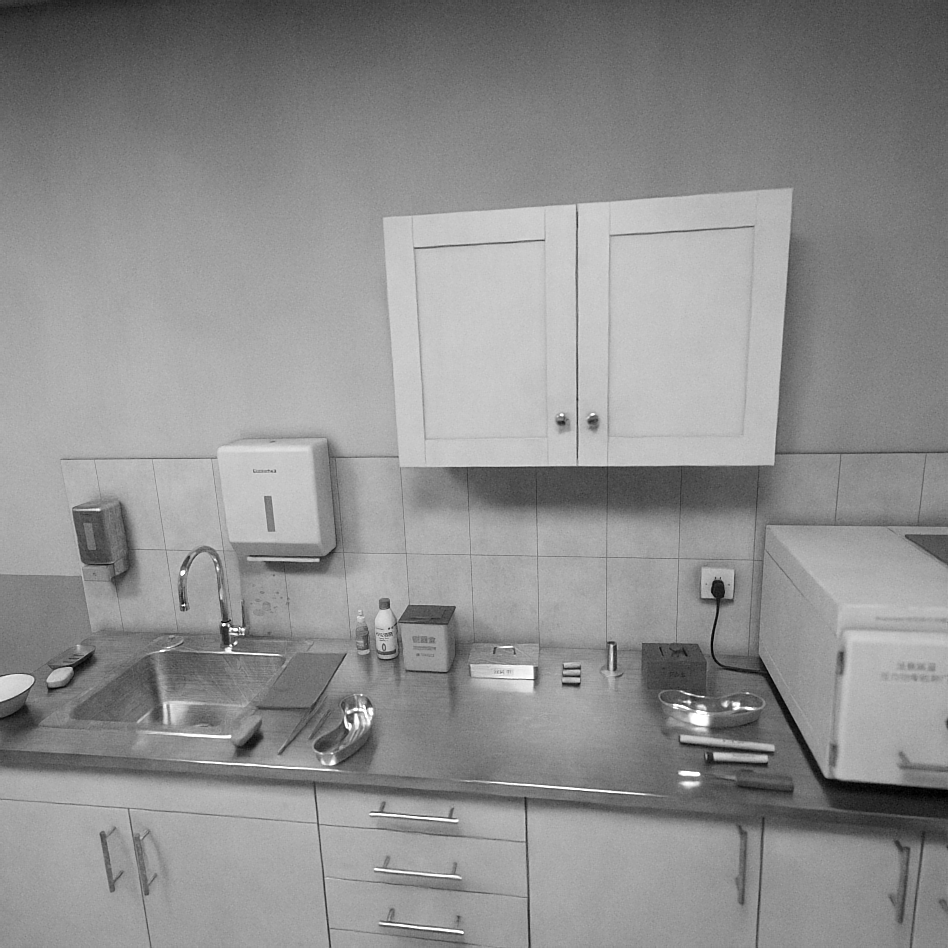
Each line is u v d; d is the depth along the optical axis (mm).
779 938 1424
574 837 1450
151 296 1949
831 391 1710
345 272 1841
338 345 1892
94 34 1805
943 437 1693
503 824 1472
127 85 1822
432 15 1662
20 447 2136
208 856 1628
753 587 1849
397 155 1749
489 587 1977
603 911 1481
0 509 2202
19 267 1995
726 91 1597
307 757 1514
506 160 1709
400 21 1676
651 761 1454
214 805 1590
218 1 1736
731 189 1642
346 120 1750
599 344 1521
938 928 1359
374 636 2077
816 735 1405
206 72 1780
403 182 1762
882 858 1345
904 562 1475
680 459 1551
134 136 1850
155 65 1798
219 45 1760
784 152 1606
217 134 1812
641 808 1407
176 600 2164
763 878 1398
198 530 2092
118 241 1927
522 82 1663
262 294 1894
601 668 1841
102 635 2198
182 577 1836
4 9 1829
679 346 1502
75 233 1942
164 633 2192
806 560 1508
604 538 1886
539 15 1624
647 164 1659
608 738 1539
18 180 1933
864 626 1273
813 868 1374
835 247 1635
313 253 1844
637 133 1647
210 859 1629
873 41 1530
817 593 1392
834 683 1307
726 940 1446
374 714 1598
